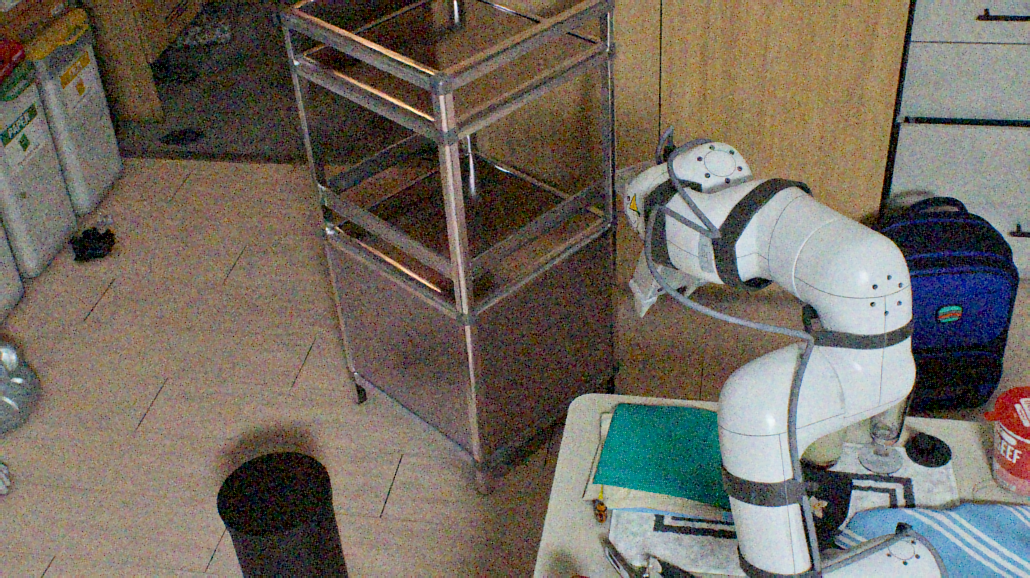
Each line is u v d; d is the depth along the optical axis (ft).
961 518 4.583
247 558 6.995
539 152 9.044
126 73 12.501
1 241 9.963
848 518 4.717
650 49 8.365
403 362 8.141
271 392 9.150
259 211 11.207
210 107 13.000
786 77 8.308
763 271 3.389
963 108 8.736
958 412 8.508
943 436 5.060
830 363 3.158
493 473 8.322
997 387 8.687
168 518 8.179
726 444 3.198
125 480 8.496
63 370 9.521
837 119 8.432
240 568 7.787
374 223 7.532
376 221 7.501
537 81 6.847
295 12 7.061
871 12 7.917
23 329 9.984
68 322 10.021
